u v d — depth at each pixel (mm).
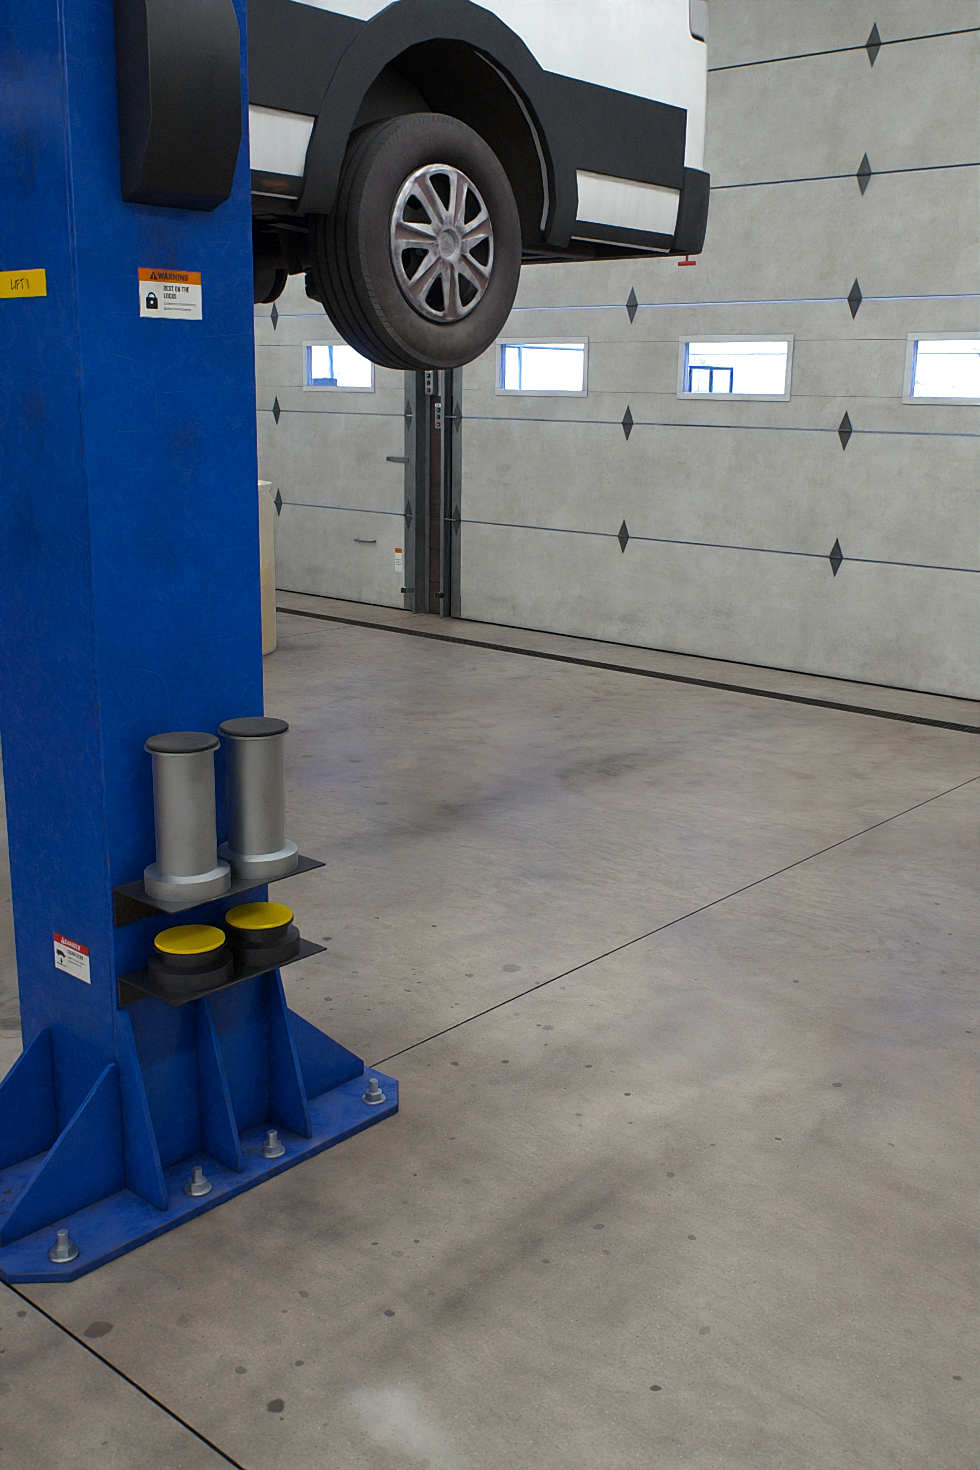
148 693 2342
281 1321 2168
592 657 7522
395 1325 2162
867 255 6553
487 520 8378
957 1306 2228
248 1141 2643
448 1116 2782
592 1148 2674
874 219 6502
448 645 7804
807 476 6948
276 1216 2440
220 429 2361
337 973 3448
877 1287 2272
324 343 9028
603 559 7861
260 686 2522
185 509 2335
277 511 9614
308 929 3722
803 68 6604
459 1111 2802
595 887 4068
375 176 3827
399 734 5807
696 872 4207
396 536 8904
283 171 3569
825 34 6506
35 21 2075
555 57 4227
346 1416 1970
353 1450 1908
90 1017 2462
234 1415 1969
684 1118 2789
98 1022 2447
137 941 2411
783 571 7127
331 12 3558
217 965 2361
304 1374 2053
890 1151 2679
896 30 6287
